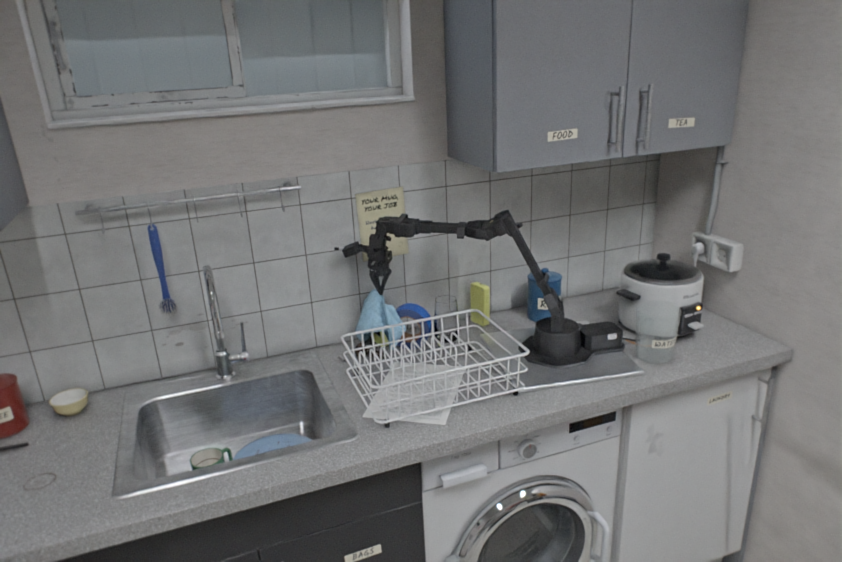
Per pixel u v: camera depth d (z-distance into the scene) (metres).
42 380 1.694
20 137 1.504
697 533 1.985
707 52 1.737
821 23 1.576
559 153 1.673
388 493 1.499
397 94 1.884
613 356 1.784
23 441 1.536
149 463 1.619
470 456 1.587
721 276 2.019
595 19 1.586
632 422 1.719
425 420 1.540
